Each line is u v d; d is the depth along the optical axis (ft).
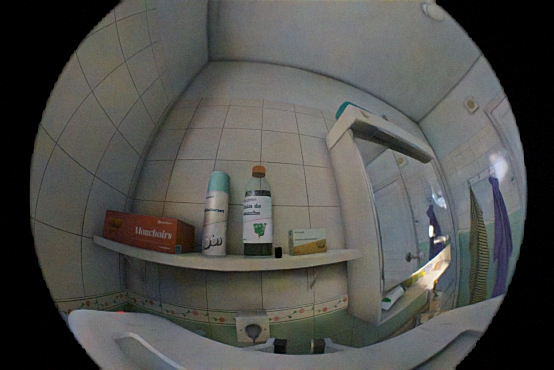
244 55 2.384
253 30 1.775
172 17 0.531
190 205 1.203
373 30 1.366
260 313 0.937
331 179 1.616
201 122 1.565
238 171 1.421
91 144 0.425
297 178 1.526
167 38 0.756
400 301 0.868
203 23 1.256
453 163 2.484
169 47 0.908
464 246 1.817
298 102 2.112
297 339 0.922
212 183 1.021
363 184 1.152
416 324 0.782
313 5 1.135
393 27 1.032
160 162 1.274
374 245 0.965
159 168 1.250
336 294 1.154
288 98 2.106
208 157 1.411
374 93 3.205
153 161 1.258
